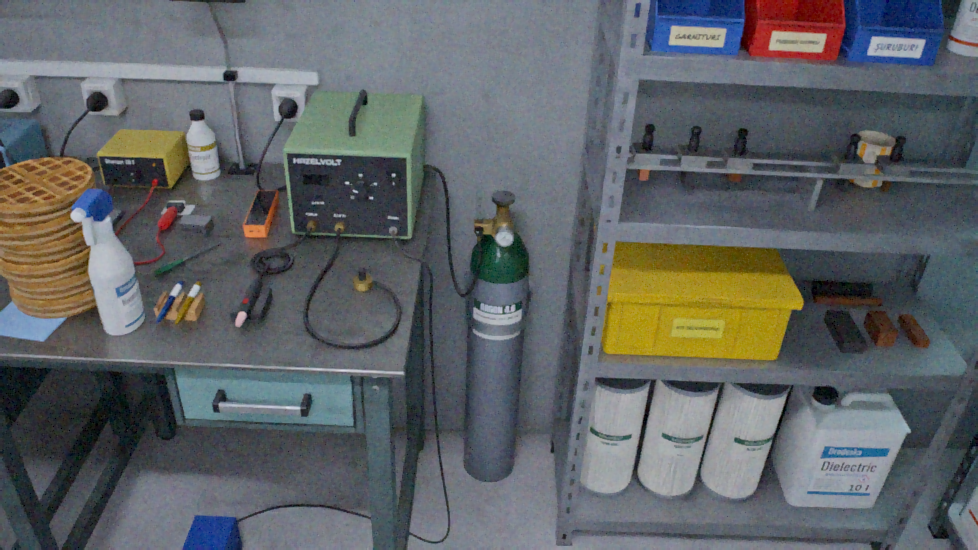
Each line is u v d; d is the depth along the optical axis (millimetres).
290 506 2103
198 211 1677
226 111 1822
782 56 1363
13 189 1276
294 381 1332
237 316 1360
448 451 2293
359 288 1454
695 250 1776
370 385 1333
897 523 1968
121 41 1736
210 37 1728
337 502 2126
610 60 1738
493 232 1740
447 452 2290
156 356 1287
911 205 1624
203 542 1860
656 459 1994
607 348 1721
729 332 1689
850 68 1342
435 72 1762
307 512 2094
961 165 1855
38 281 1304
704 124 1815
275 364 1282
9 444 1471
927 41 1342
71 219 1284
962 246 1529
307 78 1756
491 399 2027
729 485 2020
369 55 1743
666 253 1761
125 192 1734
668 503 2035
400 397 2290
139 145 1736
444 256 2025
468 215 1958
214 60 1756
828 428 1886
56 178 1308
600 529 2003
